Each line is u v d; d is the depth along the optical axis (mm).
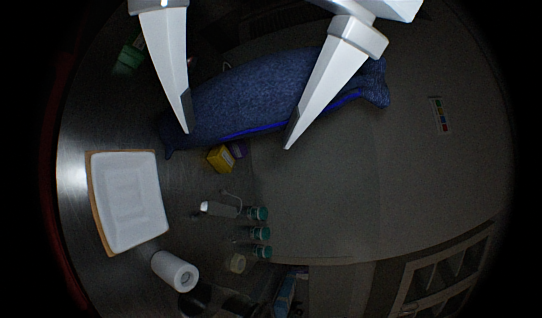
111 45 87
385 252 359
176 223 203
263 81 118
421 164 338
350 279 650
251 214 428
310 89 70
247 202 455
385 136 394
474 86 193
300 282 743
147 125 174
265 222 526
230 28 1457
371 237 387
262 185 538
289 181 504
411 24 312
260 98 123
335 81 58
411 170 353
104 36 69
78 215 58
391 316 273
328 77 57
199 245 237
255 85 121
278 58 117
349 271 661
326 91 64
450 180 279
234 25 1418
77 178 66
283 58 115
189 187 249
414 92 347
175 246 186
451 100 273
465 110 240
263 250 415
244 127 147
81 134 73
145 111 169
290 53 116
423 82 327
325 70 54
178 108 71
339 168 447
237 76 127
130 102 142
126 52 103
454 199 262
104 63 86
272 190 524
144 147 168
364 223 402
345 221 427
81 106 68
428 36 282
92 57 64
